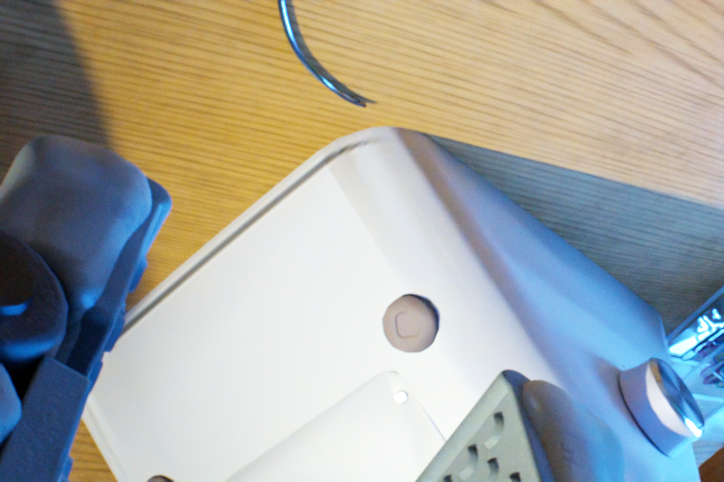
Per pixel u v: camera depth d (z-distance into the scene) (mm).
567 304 307
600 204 344
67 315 58
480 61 277
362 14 249
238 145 264
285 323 279
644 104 316
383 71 266
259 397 282
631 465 274
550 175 323
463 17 263
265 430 281
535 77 289
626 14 284
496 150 305
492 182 315
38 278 55
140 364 291
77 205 65
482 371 268
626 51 295
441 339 270
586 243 358
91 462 341
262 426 282
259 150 268
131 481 294
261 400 282
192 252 285
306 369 278
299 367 279
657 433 292
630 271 381
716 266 402
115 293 62
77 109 232
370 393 274
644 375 298
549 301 294
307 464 279
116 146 246
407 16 255
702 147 342
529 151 311
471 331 270
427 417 271
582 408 93
